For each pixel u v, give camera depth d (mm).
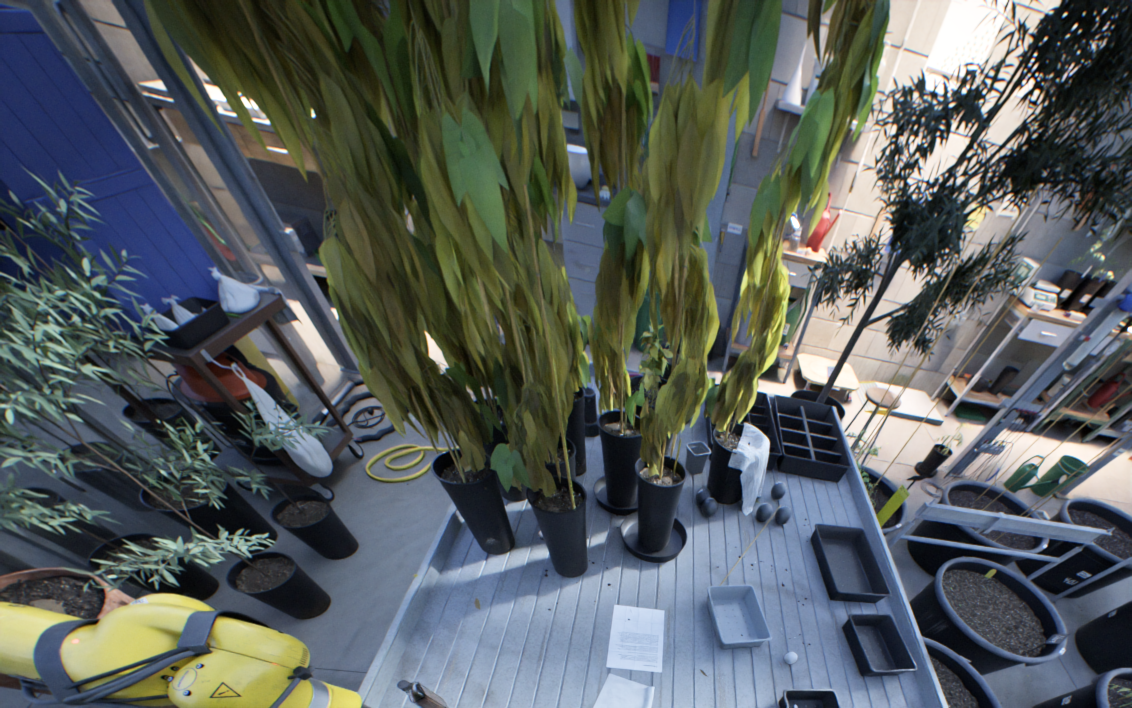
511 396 658
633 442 909
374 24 436
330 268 435
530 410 583
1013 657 1578
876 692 913
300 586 1470
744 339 3106
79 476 1530
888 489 2130
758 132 2342
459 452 787
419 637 806
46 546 1297
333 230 411
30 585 1091
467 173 342
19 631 295
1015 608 1838
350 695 453
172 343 1273
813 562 1115
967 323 3204
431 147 348
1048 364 2310
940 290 1601
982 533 2102
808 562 1112
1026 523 1716
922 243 1301
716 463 1074
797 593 1041
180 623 324
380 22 464
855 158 2447
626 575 981
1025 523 1717
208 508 1475
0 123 954
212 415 1537
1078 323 2867
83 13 1409
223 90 333
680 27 2058
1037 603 1831
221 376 1491
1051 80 1152
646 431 732
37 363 799
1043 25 998
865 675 922
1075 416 3498
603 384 827
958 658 1525
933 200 1326
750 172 2520
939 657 1578
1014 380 3584
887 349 3404
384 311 476
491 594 888
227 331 1384
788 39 2088
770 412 1394
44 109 1017
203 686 312
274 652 350
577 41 2124
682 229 470
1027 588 1852
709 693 843
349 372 2498
